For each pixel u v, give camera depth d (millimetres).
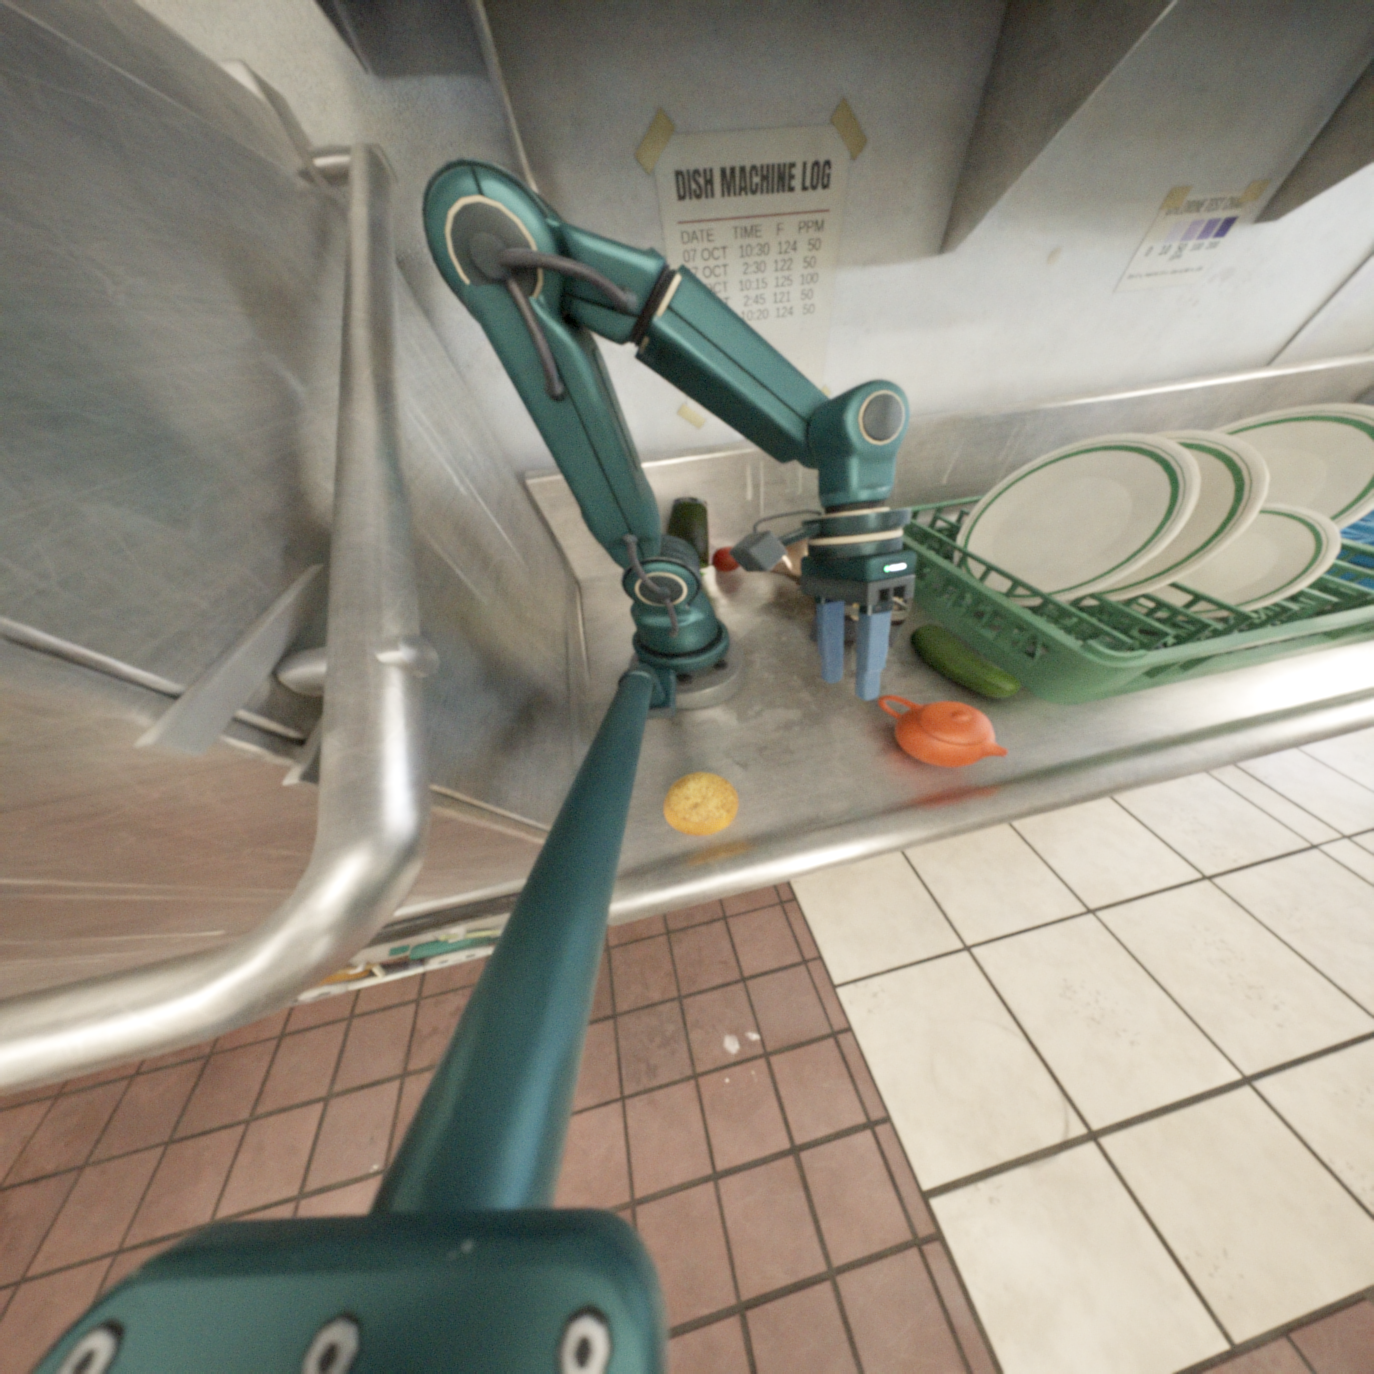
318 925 92
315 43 308
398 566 145
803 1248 640
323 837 100
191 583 107
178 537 108
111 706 85
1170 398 709
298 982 91
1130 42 303
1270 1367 543
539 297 181
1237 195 517
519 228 162
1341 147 472
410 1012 904
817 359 568
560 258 165
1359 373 756
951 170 441
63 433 92
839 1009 850
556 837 124
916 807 340
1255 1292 583
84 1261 687
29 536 81
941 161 434
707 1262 637
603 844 123
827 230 459
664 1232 661
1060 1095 737
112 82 138
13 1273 682
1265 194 523
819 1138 723
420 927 390
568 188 393
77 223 111
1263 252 581
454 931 502
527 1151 58
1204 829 1060
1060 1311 584
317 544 156
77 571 86
